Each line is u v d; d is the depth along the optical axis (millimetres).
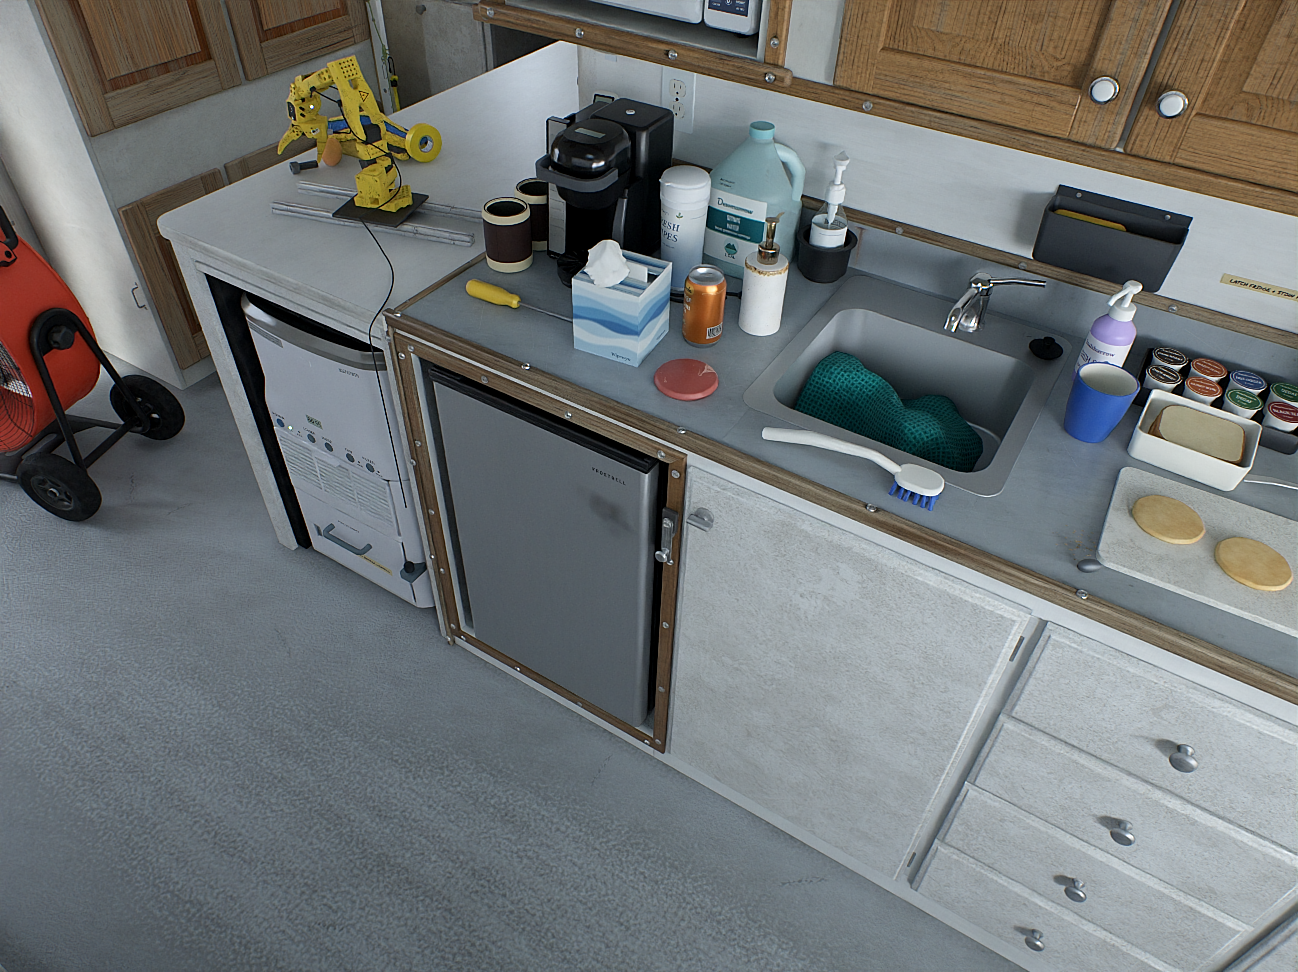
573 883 1745
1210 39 957
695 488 1348
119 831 1795
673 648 1664
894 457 1293
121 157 2398
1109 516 1205
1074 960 1522
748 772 1736
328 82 1690
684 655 1621
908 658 1313
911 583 1225
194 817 1821
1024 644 1207
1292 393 1356
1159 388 1378
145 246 2527
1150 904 1340
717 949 1664
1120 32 995
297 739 1955
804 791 1669
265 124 2729
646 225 1630
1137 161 1065
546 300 1577
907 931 1697
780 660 1479
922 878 1627
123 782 1871
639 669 1750
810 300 1602
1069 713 1208
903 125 1498
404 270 1638
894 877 1677
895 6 1111
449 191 1875
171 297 2655
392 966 1628
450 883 1739
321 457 1956
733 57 1244
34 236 2774
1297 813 1103
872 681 1386
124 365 2922
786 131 1613
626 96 1746
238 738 1953
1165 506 1210
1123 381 1311
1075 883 1395
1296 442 1306
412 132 1920
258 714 1997
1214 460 1238
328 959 1633
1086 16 1009
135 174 2448
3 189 2651
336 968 1623
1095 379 1333
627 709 1858
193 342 2777
